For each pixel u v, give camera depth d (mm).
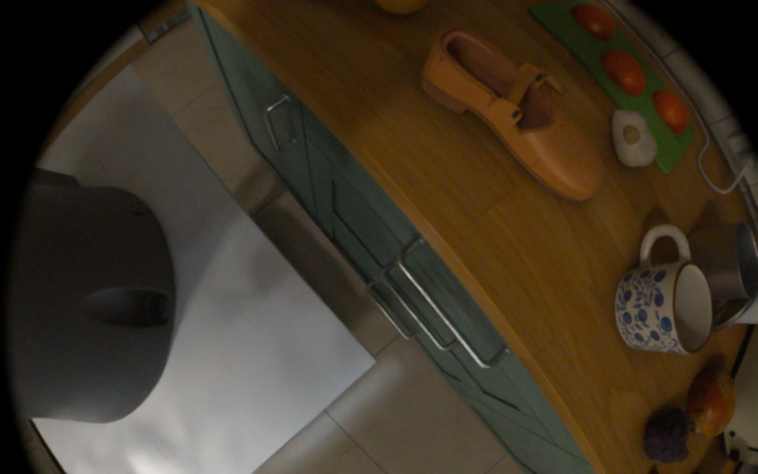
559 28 303
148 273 233
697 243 312
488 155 291
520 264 295
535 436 582
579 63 315
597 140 314
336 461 1109
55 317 135
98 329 179
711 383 312
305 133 428
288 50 258
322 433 1102
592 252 310
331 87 266
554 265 301
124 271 205
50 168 230
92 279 170
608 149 317
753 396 297
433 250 376
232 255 279
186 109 999
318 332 292
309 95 265
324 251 1100
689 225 344
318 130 380
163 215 266
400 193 280
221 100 1024
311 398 291
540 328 299
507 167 294
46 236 125
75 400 173
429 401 1159
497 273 292
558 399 305
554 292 301
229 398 279
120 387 219
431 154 282
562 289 303
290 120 435
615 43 323
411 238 407
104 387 199
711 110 341
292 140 491
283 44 257
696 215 348
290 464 1083
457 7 287
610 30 295
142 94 253
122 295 211
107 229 192
